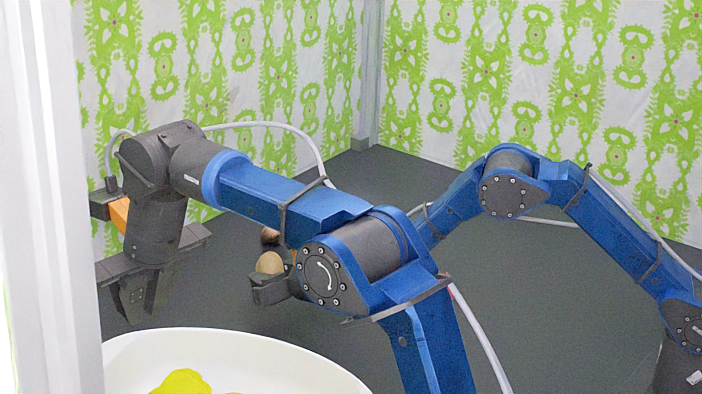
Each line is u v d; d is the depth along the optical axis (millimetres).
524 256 1677
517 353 1428
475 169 1211
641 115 1704
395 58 1975
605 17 1683
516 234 1745
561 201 1177
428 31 1906
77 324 283
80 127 262
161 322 1466
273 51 1760
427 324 801
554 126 1813
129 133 1041
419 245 853
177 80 1589
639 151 1729
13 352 267
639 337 1476
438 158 1995
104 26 1437
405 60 1962
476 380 1369
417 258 849
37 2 241
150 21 1506
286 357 1309
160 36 1531
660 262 1188
